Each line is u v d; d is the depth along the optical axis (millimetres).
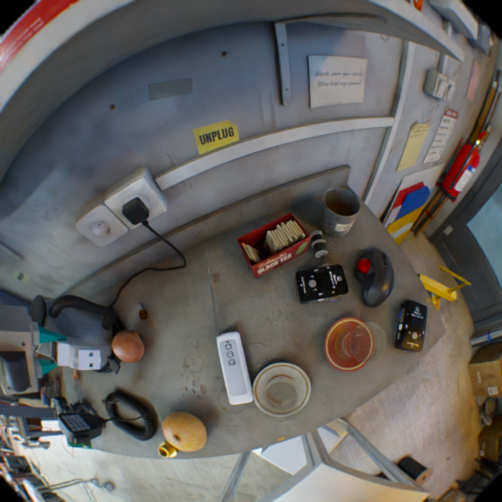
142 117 197
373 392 246
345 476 166
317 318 339
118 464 678
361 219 423
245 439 246
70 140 159
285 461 575
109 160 223
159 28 59
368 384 257
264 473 682
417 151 458
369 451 384
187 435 217
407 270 341
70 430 112
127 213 252
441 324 263
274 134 289
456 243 923
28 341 106
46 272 308
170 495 556
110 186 255
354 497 122
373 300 311
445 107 277
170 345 355
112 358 331
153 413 283
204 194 369
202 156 284
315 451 254
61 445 631
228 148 285
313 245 389
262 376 296
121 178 258
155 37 79
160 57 134
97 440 231
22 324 106
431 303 292
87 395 301
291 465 556
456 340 787
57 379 344
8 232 169
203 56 154
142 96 171
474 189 595
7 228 162
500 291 489
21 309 119
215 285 406
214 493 596
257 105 247
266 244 403
